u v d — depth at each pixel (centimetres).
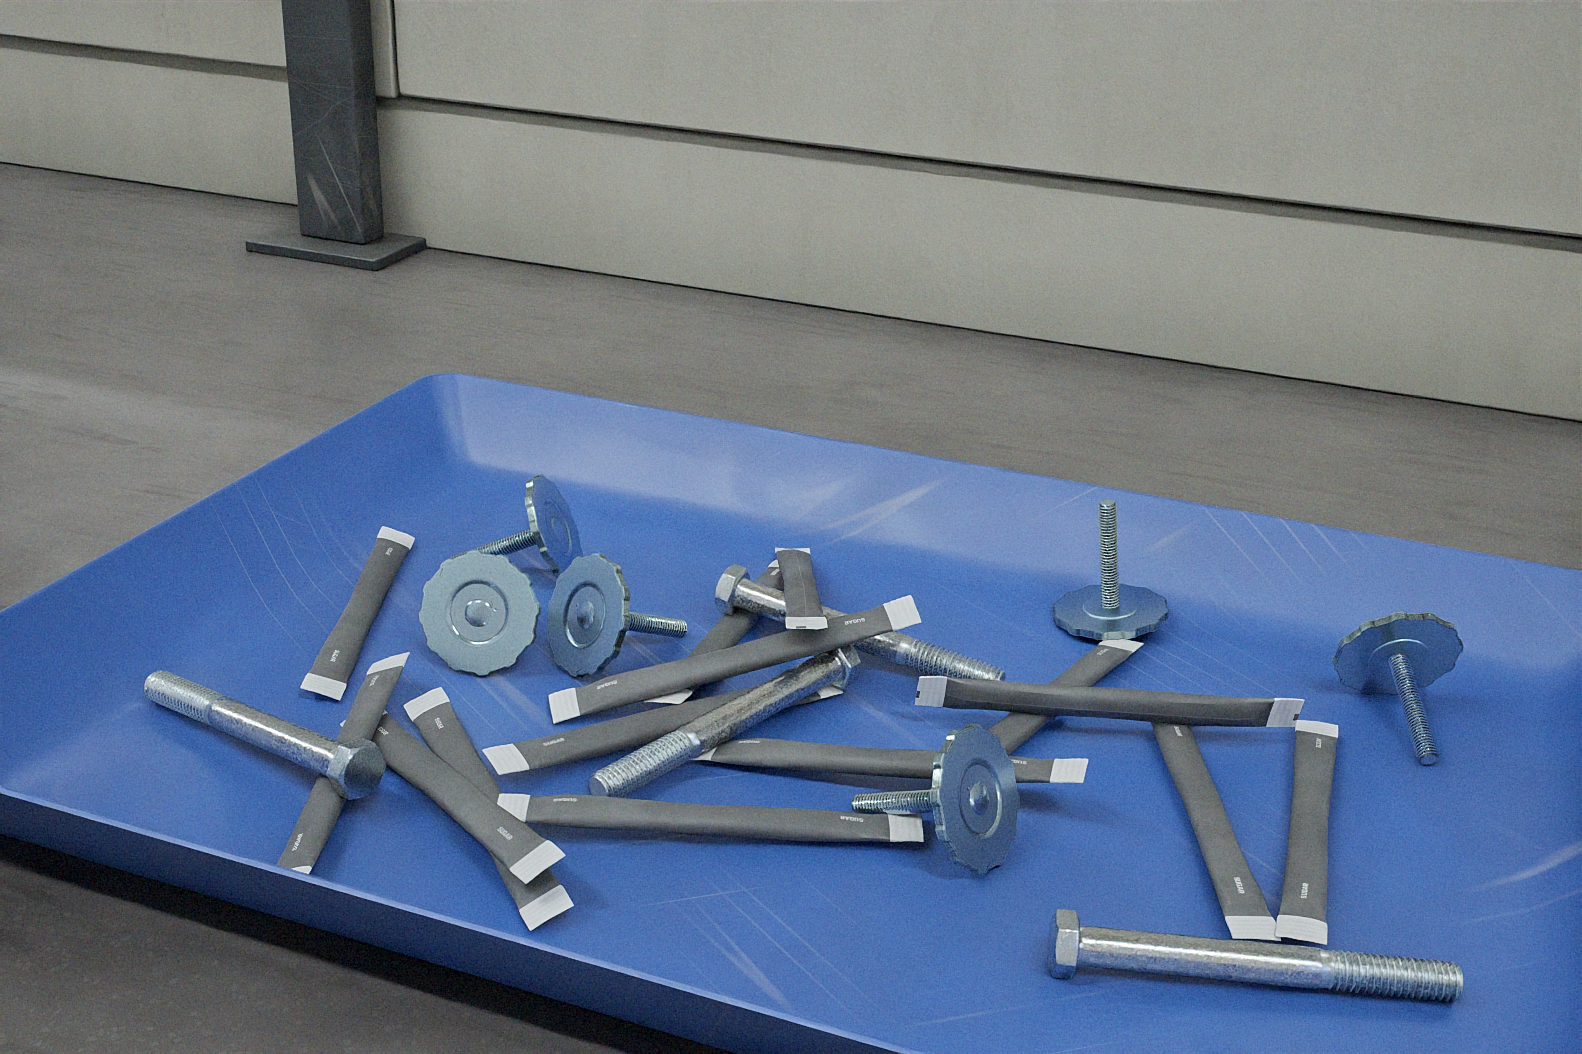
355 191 94.8
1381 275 79.9
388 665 53.3
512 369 80.9
